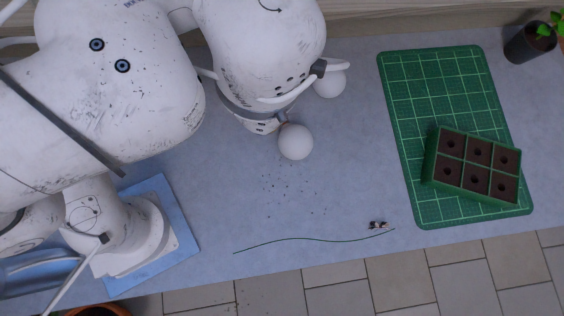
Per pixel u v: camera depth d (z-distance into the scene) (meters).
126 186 0.750
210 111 0.815
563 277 1.753
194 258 0.730
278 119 0.301
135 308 1.483
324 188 0.803
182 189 0.763
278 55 0.220
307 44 0.225
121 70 0.198
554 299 1.719
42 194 0.213
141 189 0.737
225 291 1.543
